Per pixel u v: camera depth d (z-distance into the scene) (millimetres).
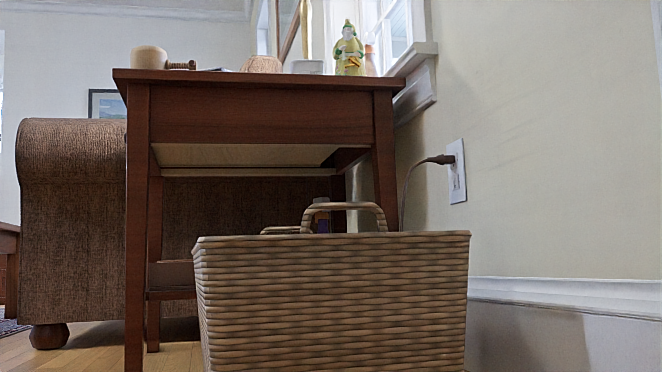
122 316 1724
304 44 1702
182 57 5543
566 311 756
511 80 916
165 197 1786
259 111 1239
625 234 672
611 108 693
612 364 670
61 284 1701
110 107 5326
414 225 1339
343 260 694
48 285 1694
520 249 894
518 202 899
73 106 5277
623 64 673
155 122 1191
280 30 3428
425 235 717
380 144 1273
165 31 5543
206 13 5602
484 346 974
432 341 715
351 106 1283
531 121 862
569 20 771
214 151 1441
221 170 1631
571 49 767
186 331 2075
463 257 732
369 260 701
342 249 694
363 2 2078
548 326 793
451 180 1121
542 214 835
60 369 1341
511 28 915
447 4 1151
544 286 825
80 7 5368
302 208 1875
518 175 898
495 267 971
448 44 1148
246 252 667
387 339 701
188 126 1204
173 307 1756
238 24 5700
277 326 671
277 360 668
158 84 1199
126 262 1132
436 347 716
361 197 1781
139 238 1143
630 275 665
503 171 942
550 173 816
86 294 1712
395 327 705
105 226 1748
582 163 747
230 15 5652
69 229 1726
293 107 1255
